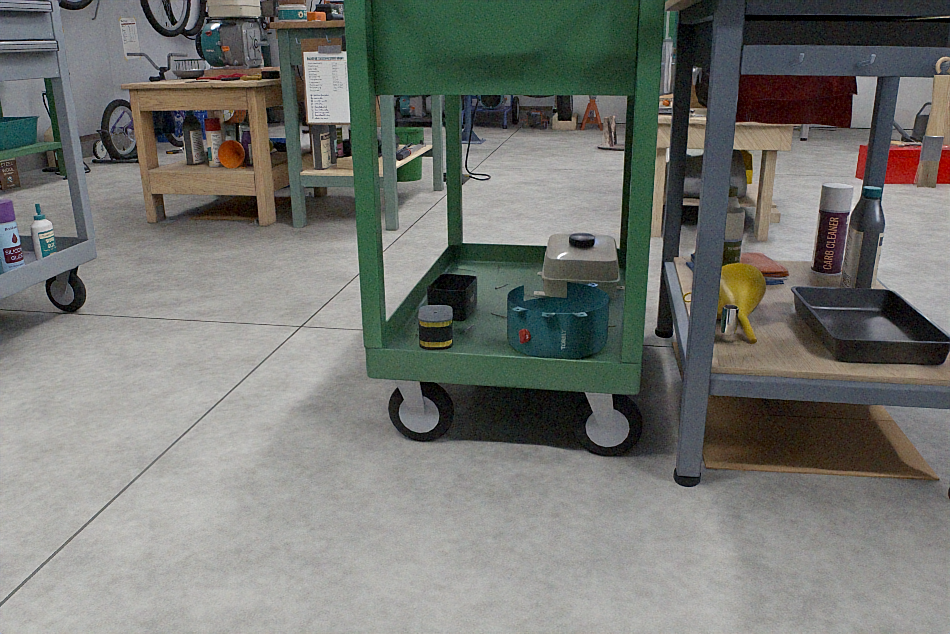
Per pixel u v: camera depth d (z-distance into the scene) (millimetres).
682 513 1221
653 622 990
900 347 1225
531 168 4545
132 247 2881
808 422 1495
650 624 987
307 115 2950
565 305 1581
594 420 1365
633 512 1226
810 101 1812
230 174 3122
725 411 1546
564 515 1221
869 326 1401
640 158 1160
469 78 1194
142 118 3122
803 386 1206
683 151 1788
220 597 1043
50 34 1928
